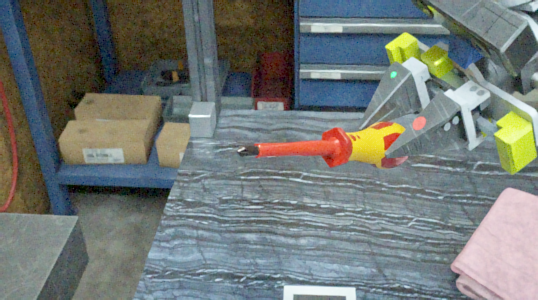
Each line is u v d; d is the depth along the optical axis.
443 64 0.457
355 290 0.641
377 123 0.453
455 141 0.431
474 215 0.731
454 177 0.793
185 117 2.002
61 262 0.594
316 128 0.899
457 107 0.409
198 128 0.881
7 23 1.636
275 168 0.822
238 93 2.274
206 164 0.835
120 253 1.887
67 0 2.179
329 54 1.574
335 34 1.543
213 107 0.892
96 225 1.998
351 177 0.800
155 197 2.107
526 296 0.598
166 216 0.748
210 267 0.675
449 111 0.411
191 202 0.769
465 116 0.419
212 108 0.887
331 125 0.905
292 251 0.692
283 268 0.670
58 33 2.112
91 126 1.949
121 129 1.928
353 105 1.648
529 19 0.444
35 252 0.592
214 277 0.663
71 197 2.122
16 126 1.841
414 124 0.427
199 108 0.886
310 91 1.639
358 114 0.928
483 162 0.817
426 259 0.674
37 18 1.957
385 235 0.708
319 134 0.886
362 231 0.715
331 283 0.650
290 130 0.897
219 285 0.653
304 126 0.905
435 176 0.796
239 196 0.776
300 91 1.642
